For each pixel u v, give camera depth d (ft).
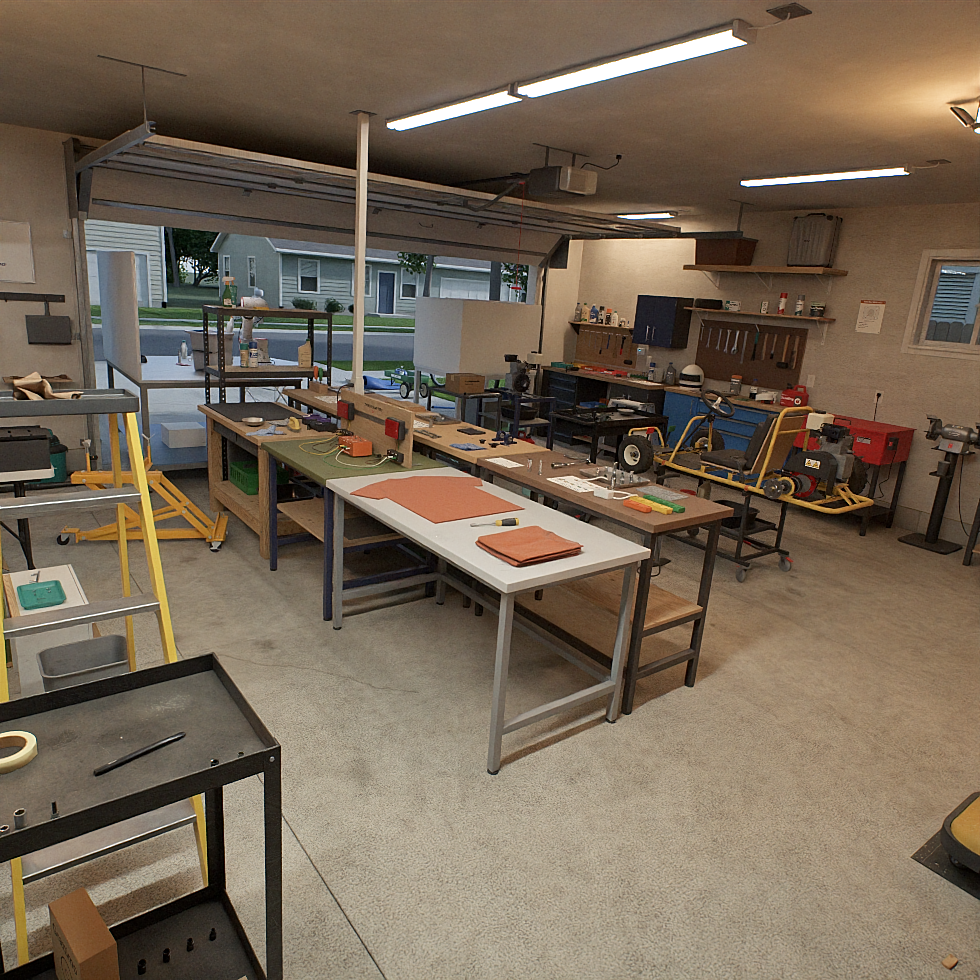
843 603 14.923
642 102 11.451
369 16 8.617
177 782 4.274
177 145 13.821
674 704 10.684
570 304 29.872
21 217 18.061
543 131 13.997
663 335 25.541
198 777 4.349
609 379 26.512
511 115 12.921
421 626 12.542
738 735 10.026
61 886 6.809
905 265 19.825
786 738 10.040
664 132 13.345
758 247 23.266
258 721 4.910
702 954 6.595
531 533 9.387
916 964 6.655
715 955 6.594
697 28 8.234
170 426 20.759
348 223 22.351
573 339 30.475
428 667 11.210
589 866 7.519
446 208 21.139
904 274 19.869
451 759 9.062
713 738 9.913
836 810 8.651
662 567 16.200
